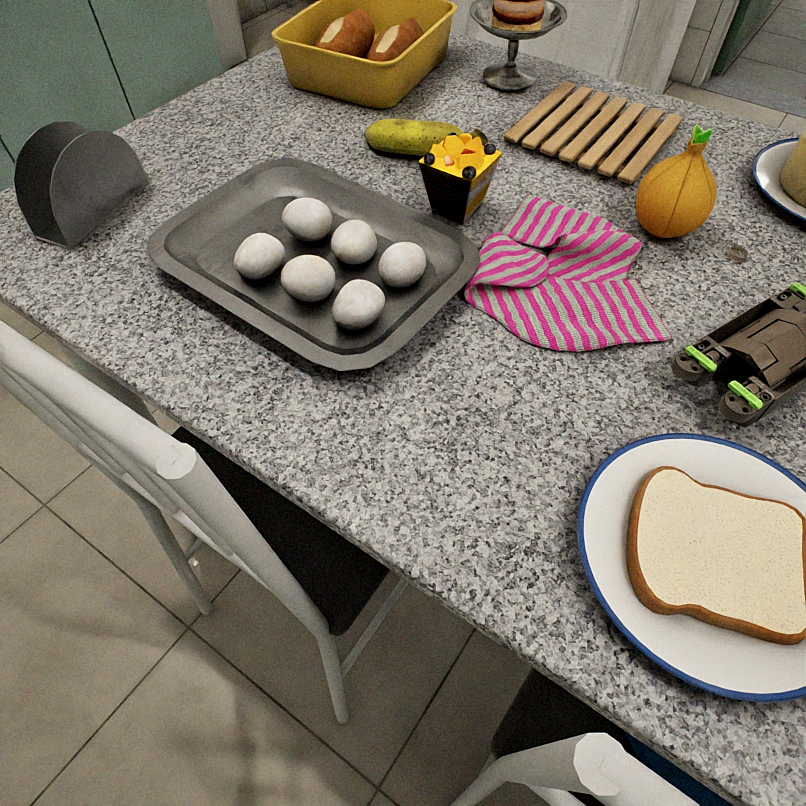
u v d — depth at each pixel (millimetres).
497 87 813
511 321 548
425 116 775
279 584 487
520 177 693
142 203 660
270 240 568
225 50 2341
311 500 441
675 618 384
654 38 1998
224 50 2339
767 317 514
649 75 2169
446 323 551
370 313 521
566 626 387
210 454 804
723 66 2407
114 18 1764
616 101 772
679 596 380
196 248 611
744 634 380
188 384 507
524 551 418
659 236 617
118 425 325
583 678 369
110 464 606
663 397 500
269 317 525
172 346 533
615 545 410
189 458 312
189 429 495
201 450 808
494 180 689
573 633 385
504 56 879
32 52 1627
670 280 587
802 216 625
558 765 263
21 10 1561
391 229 623
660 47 2116
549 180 689
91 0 1690
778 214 652
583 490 447
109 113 1885
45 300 568
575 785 246
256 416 487
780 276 591
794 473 456
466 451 468
